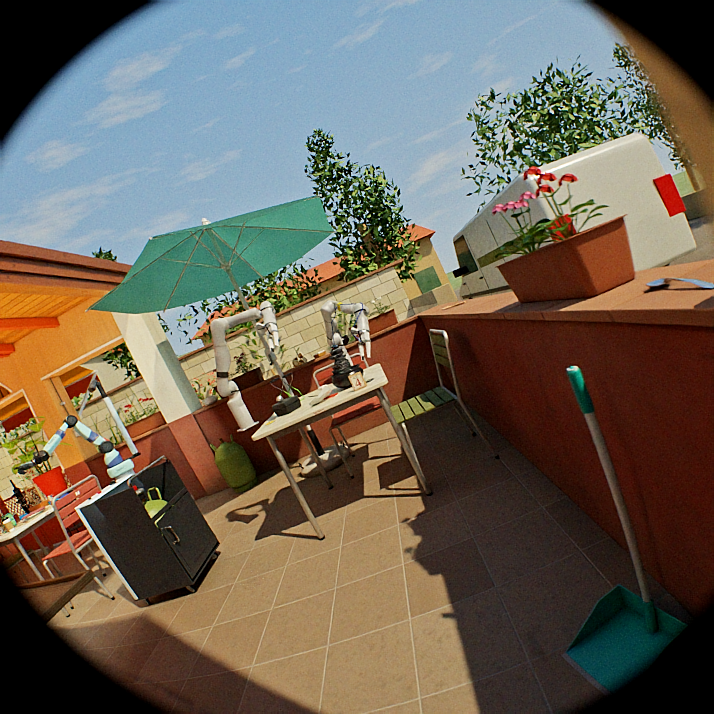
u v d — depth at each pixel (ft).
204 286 12.353
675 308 1.693
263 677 3.994
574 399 3.515
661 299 1.939
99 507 6.260
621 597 3.076
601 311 2.333
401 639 3.900
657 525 2.827
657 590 3.075
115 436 20.085
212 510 10.969
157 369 12.142
